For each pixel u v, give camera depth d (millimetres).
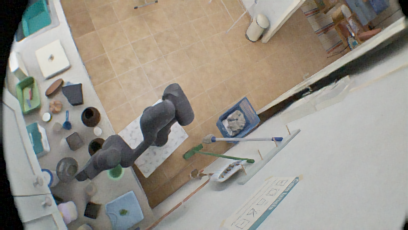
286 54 3456
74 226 1095
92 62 2214
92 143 1146
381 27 5121
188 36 2788
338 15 4257
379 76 1025
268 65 3223
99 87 2182
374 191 383
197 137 2474
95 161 884
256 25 2920
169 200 1875
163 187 2186
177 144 1598
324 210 448
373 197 371
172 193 2131
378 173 421
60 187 1117
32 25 1474
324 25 4206
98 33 2319
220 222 761
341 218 388
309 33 3894
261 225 568
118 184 1254
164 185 2195
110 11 2444
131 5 2577
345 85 1243
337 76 2235
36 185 569
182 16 2835
